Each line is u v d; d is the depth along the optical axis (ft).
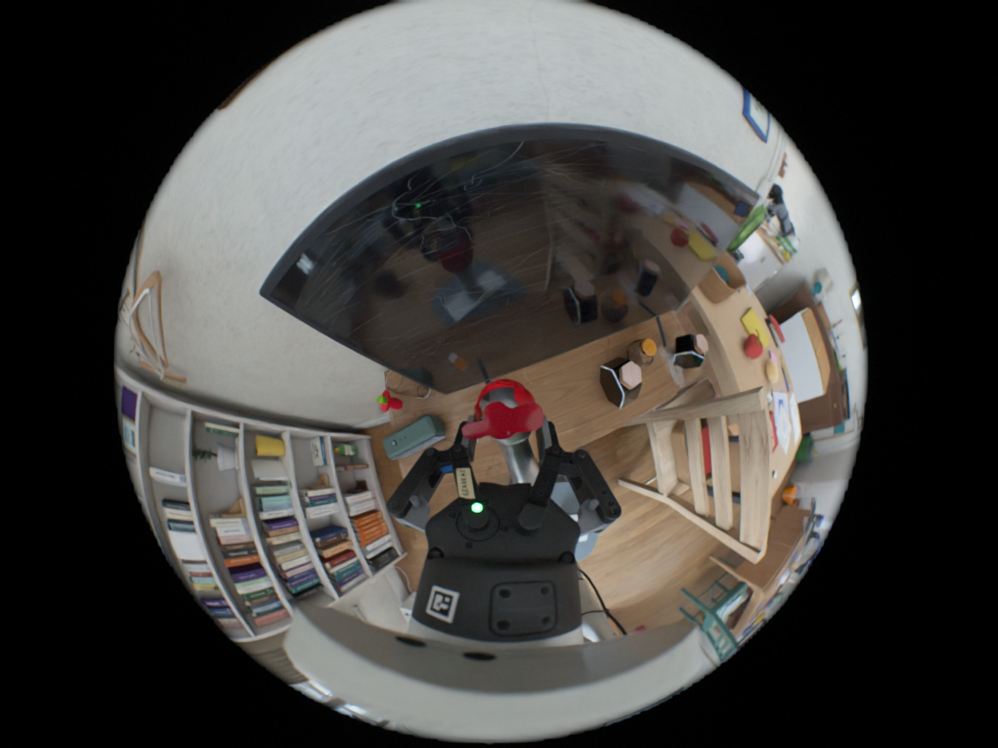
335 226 0.242
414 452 1.562
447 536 0.235
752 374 0.764
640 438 2.938
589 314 0.964
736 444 1.926
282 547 0.856
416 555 2.962
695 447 0.970
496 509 0.288
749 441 0.373
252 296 0.526
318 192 0.373
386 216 0.283
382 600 1.777
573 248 0.511
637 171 0.231
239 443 0.963
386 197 0.243
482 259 0.488
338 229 0.252
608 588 1.808
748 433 0.393
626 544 2.203
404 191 0.247
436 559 0.168
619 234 0.461
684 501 1.079
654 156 0.170
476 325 0.786
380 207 0.258
